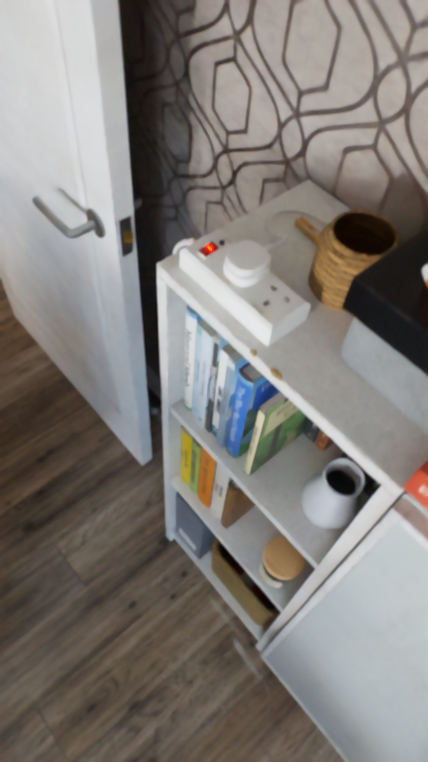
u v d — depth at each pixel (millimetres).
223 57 812
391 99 642
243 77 802
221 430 876
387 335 497
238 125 864
